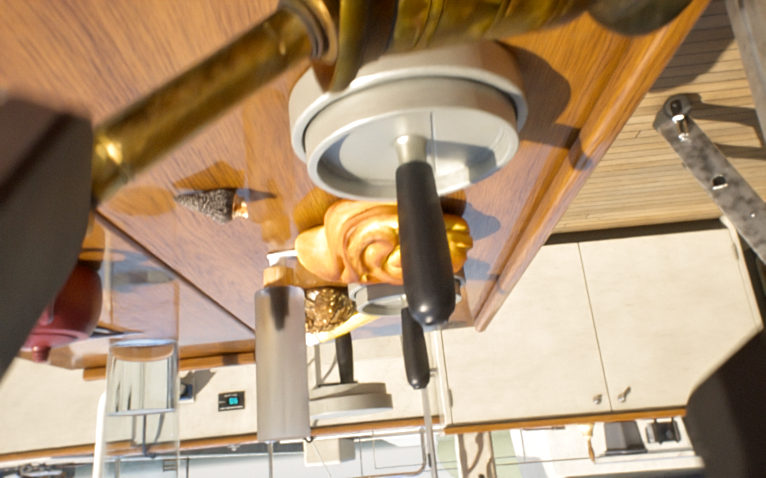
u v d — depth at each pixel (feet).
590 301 9.567
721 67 5.833
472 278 2.617
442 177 1.343
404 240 1.108
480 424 9.082
